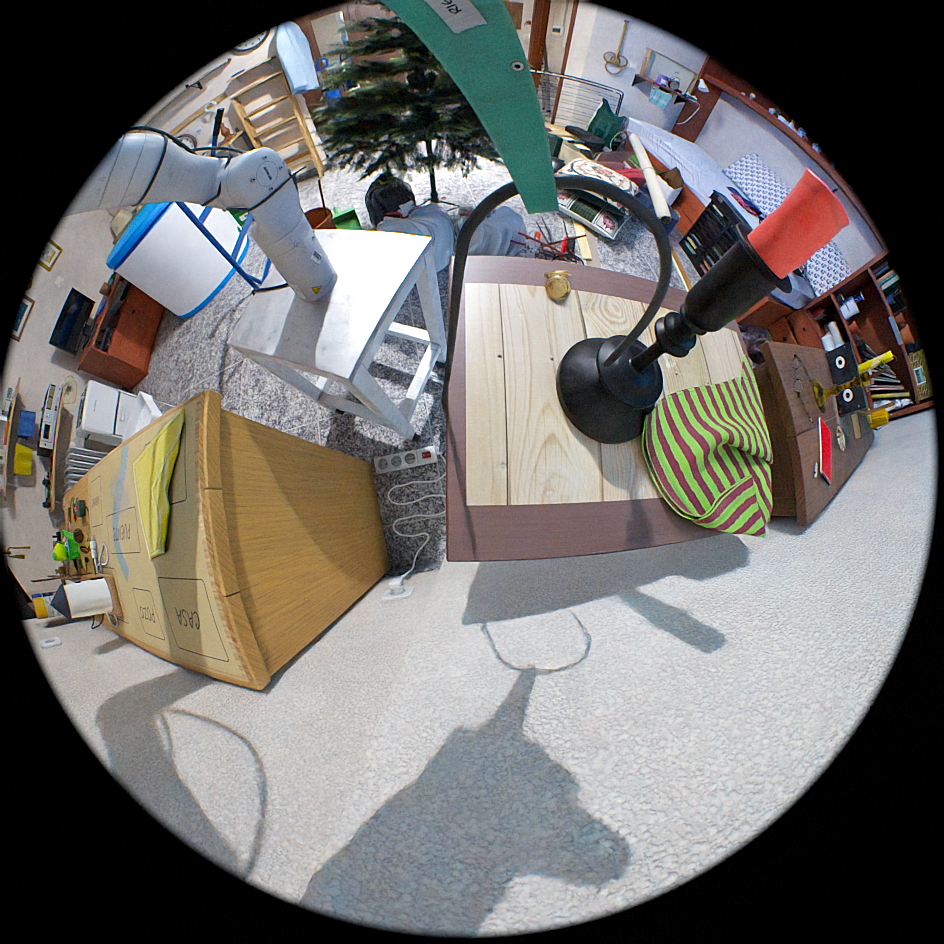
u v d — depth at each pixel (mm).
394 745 144
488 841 54
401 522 1026
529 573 558
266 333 452
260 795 76
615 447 300
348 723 210
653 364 238
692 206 996
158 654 227
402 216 864
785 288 62
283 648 328
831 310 601
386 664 350
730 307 103
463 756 130
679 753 74
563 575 492
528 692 196
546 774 100
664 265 76
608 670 193
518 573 576
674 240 1217
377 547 917
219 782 67
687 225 1130
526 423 304
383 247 472
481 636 329
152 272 673
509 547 289
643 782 67
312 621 436
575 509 293
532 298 323
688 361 314
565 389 290
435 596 528
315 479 599
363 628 497
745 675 100
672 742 86
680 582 300
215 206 180
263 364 564
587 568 492
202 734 119
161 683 171
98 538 242
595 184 53
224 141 537
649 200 1045
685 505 287
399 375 1091
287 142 907
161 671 201
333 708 236
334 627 506
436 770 117
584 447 301
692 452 285
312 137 963
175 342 1160
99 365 708
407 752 137
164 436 262
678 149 783
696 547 481
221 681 243
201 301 1129
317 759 145
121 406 907
